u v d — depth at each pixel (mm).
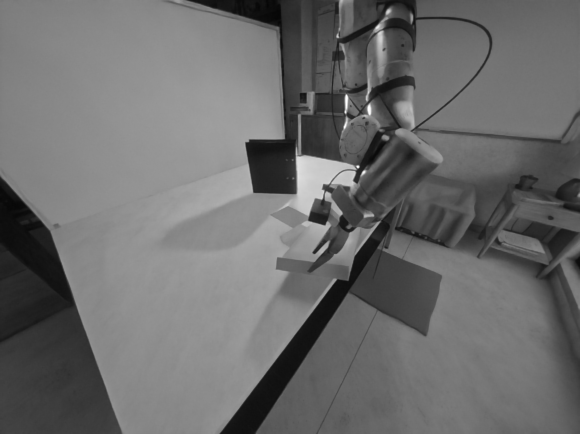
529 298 1390
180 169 1364
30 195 890
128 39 967
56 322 1305
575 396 942
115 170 1096
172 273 719
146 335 535
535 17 1269
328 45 2087
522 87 1431
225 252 808
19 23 732
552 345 1133
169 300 625
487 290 1453
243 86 1522
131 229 958
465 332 1207
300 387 999
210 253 805
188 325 557
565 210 1280
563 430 849
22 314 1205
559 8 1203
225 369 467
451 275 1576
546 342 1147
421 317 1282
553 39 1265
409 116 451
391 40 438
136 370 467
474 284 1500
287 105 2548
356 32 515
